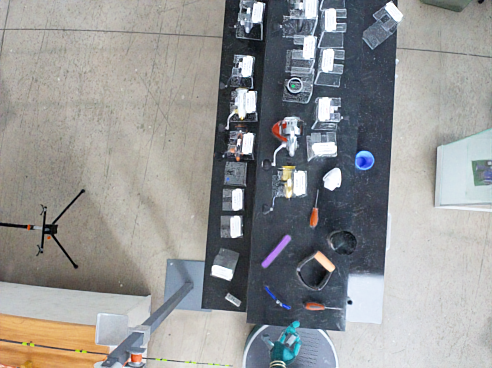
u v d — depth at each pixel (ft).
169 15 9.636
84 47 9.671
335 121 5.497
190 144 9.442
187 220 9.345
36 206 9.496
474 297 9.003
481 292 9.003
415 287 9.068
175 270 9.258
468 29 9.351
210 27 9.582
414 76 9.336
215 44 9.554
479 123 9.219
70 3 9.751
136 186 9.434
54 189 9.503
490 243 9.057
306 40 5.566
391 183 9.219
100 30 9.680
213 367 9.136
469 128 9.221
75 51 9.674
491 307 8.973
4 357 6.370
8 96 9.677
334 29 5.560
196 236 9.316
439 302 9.029
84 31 9.694
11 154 9.591
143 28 9.642
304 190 5.393
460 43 9.339
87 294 8.845
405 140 9.261
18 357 6.361
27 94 9.660
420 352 8.981
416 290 9.064
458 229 9.104
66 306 7.706
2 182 9.562
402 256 9.118
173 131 9.475
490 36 9.322
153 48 9.605
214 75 9.513
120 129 9.524
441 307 9.020
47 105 9.625
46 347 5.912
